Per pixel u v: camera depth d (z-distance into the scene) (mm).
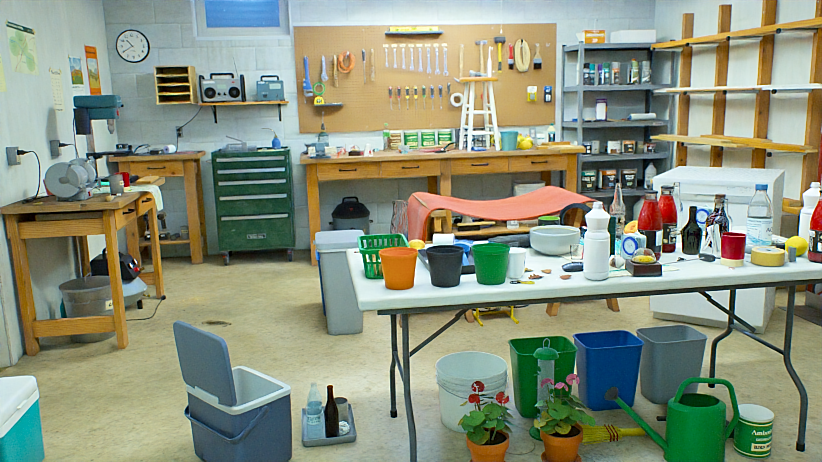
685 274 2326
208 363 2419
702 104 5716
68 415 3052
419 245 2802
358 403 3094
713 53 5522
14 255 3680
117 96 4473
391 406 2941
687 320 4048
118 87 5827
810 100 4363
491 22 6195
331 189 6263
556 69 6366
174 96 5906
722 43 5293
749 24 5056
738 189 3672
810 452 2575
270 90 5788
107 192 4059
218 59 5905
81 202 3678
